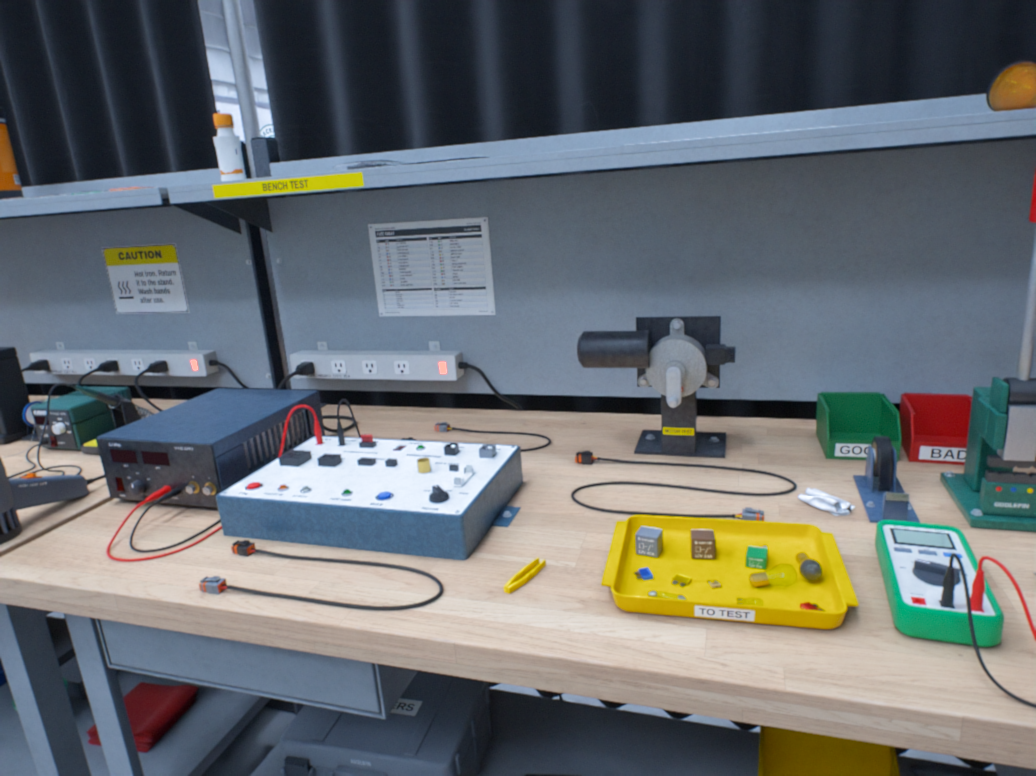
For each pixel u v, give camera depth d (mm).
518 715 1502
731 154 940
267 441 1143
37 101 1780
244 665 919
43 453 1394
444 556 874
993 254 1081
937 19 1163
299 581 846
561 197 1259
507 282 1336
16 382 1483
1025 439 819
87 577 891
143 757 1459
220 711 1578
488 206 1305
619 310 1285
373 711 870
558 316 1324
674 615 722
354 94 1485
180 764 1433
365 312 1450
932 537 782
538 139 1244
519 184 1276
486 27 1386
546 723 1474
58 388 2033
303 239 1446
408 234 1368
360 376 1449
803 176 1130
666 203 1207
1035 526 835
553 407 1592
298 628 771
